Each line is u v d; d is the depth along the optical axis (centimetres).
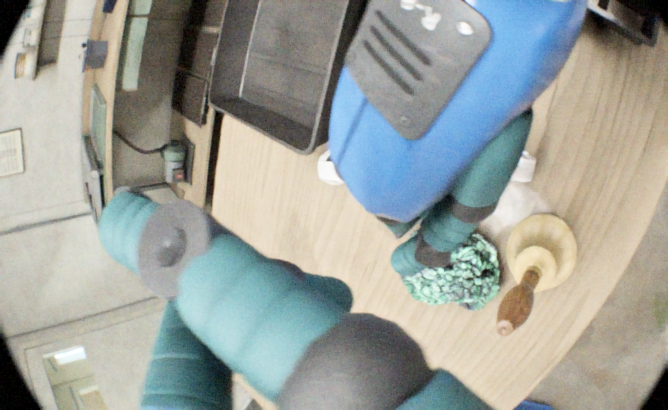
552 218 28.4
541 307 30.5
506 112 7.0
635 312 73.7
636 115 21.0
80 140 177.9
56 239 185.4
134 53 127.9
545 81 6.3
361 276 47.0
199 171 203.4
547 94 27.3
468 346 37.2
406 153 9.0
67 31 133.0
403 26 6.7
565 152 27.1
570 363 91.8
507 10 5.1
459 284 30.9
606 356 81.1
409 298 42.2
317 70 45.7
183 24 199.6
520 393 32.5
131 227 5.3
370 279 46.0
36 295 177.6
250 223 63.2
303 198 52.2
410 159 9.1
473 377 37.0
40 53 123.5
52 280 190.0
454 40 5.9
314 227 51.6
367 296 46.9
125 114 199.4
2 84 106.7
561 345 28.9
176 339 5.1
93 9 140.2
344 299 9.3
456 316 37.9
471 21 5.4
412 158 9.0
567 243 27.0
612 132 23.2
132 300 269.5
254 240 63.3
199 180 205.1
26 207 154.9
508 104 6.8
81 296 219.6
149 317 265.5
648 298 70.0
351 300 9.5
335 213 48.3
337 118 10.7
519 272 26.8
